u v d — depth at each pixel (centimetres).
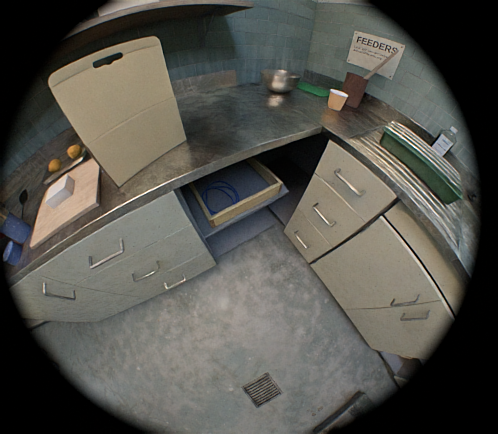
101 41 28.2
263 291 97.0
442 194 26.7
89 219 26.5
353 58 54.0
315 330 79.5
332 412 42.9
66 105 14.1
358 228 50.7
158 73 23.7
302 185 133.4
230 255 111.9
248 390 59.7
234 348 76.2
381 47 37.8
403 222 34.2
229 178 88.1
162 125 32.1
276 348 75.2
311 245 85.5
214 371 67.2
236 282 100.9
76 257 28.6
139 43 16.9
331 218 62.7
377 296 49.6
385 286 44.6
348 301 70.3
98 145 22.5
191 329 82.6
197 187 84.8
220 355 73.5
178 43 45.2
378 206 39.8
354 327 76.4
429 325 25.2
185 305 91.5
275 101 58.0
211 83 67.2
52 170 35.5
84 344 64.2
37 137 34.3
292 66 79.3
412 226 31.5
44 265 22.4
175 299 93.5
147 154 33.3
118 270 43.8
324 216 66.3
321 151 114.0
